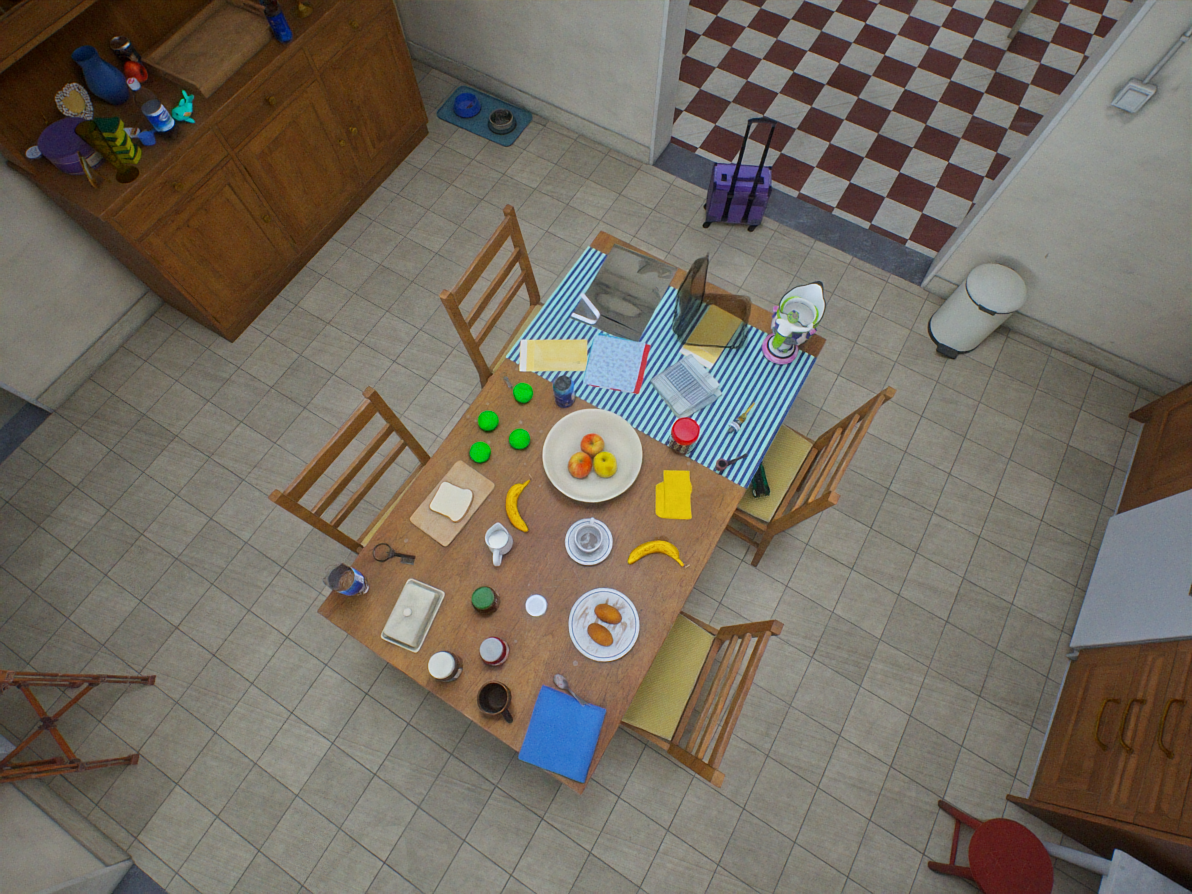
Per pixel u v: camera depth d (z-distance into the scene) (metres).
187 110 2.317
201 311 2.748
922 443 2.815
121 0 2.325
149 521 2.700
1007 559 2.622
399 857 2.241
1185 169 2.125
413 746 2.372
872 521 2.685
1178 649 1.930
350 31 2.712
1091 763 2.023
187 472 2.781
